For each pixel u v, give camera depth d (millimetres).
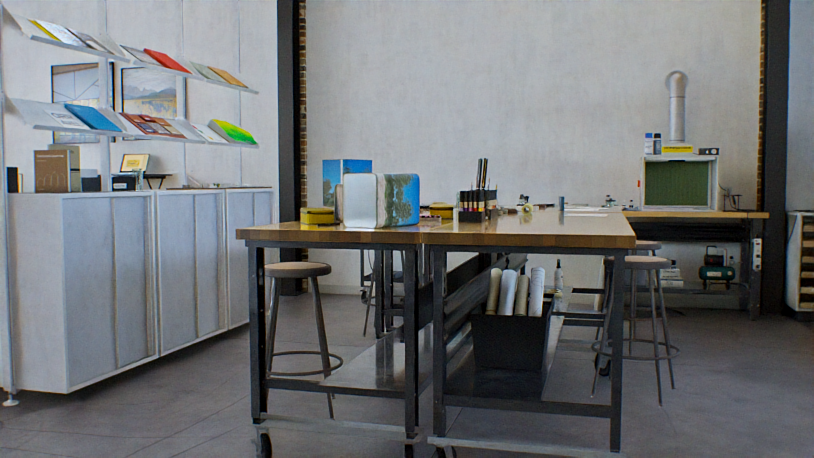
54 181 3957
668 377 4246
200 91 7758
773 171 6114
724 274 6188
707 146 6465
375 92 7246
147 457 3023
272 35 7497
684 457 3007
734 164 6415
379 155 7279
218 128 5606
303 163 7449
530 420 3499
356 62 7277
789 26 6003
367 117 7285
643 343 5145
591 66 6684
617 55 6616
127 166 7895
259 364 3018
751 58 6319
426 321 3116
